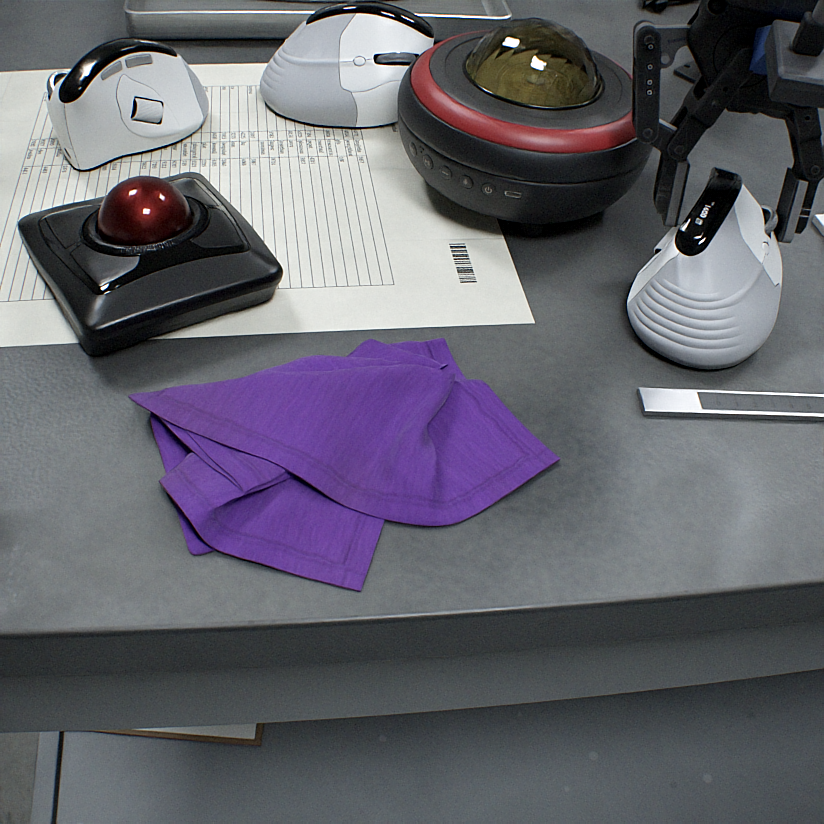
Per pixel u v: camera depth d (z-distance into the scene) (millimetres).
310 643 368
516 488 412
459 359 468
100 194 540
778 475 434
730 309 464
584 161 493
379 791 936
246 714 506
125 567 367
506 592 376
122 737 946
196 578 367
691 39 448
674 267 465
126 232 447
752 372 483
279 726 975
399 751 968
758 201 602
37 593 354
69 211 484
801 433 455
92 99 521
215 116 612
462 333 482
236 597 363
